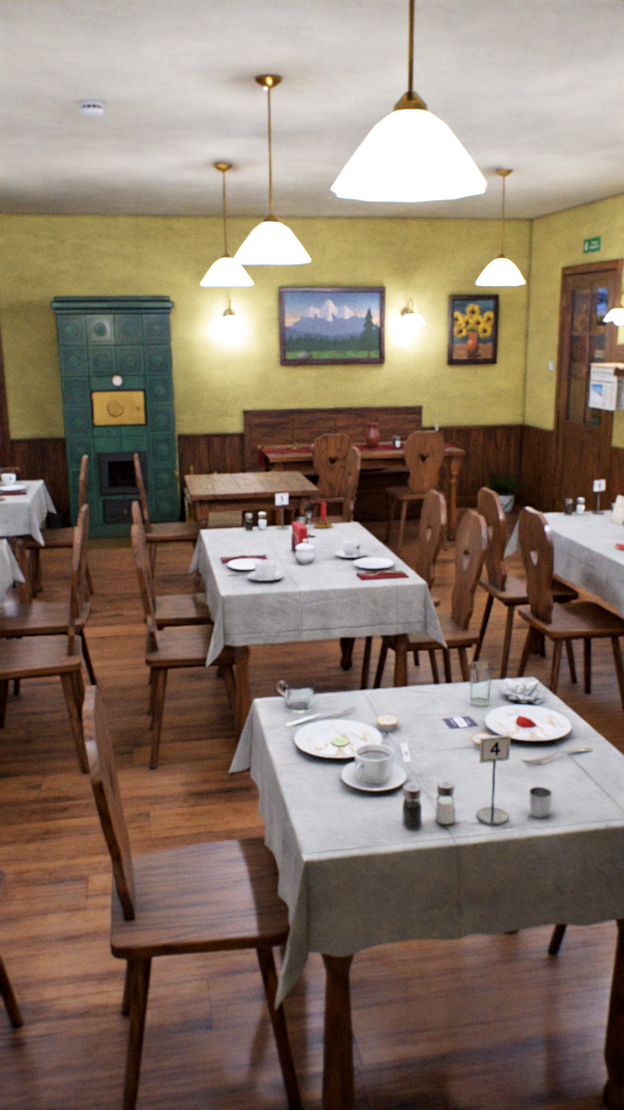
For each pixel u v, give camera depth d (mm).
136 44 3274
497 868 1840
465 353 8877
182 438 8574
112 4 2871
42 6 2883
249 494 5770
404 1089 2189
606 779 2075
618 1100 2112
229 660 3743
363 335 8665
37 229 7977
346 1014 1934
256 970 2598
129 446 7872
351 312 8598
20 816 3435
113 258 8138
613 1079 2112
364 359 8700
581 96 4087
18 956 2668
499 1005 2456
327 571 3871
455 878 1823
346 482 6358
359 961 2631
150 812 3453
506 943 2701
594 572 4187
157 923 2063
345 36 3208
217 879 2224
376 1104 2148
